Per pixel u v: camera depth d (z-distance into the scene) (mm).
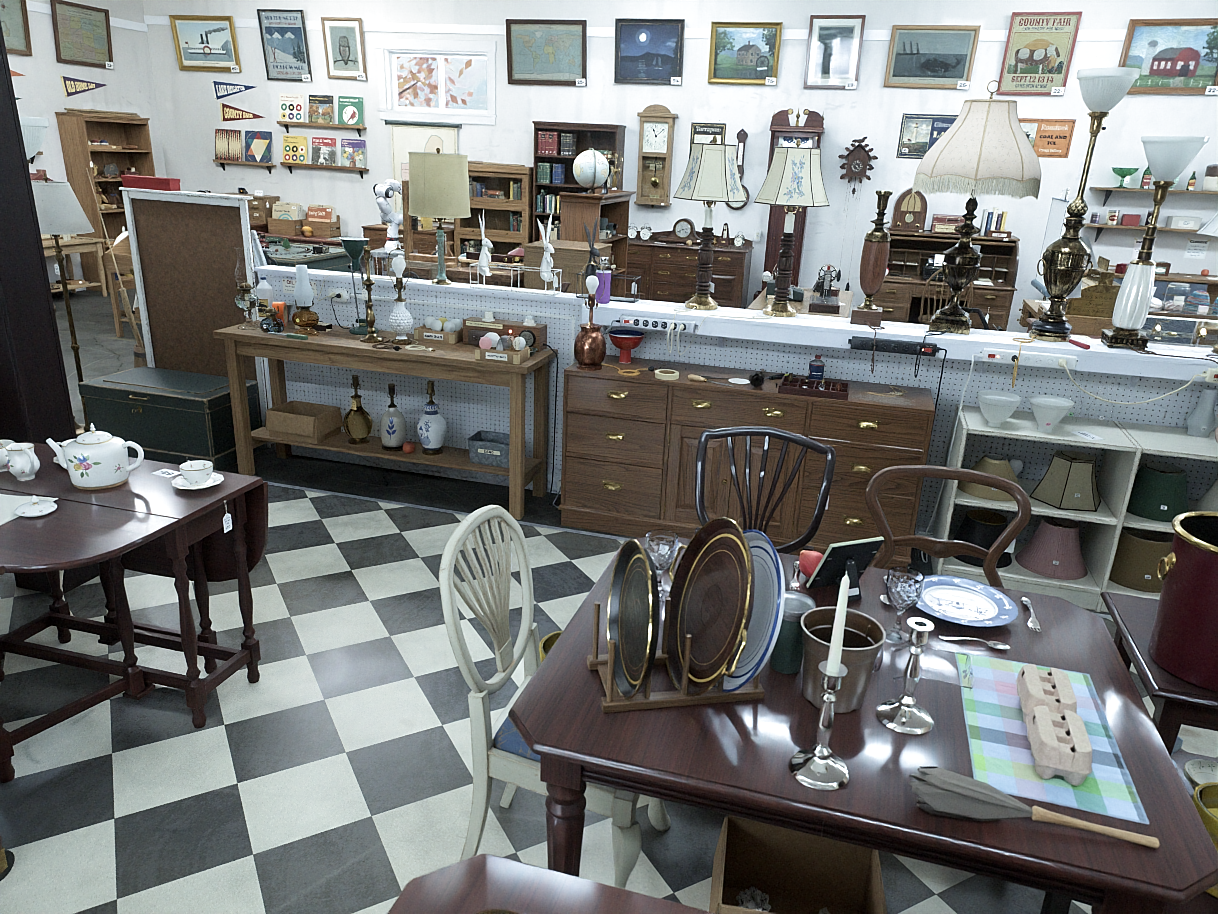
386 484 4836
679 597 1934
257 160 10377
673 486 4184
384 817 2477
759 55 8606
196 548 2930
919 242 8508
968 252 3874
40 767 2620
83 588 3619
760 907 2175
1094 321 5911
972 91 8253
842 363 4193
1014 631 2084
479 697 2023
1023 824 1479
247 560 2952
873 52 8370
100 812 2459
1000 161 3601
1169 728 2209
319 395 5043
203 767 2642
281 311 4680
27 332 3277
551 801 1761
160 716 2860
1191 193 7846
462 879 1312
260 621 3431
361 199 10237
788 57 8575
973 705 1790
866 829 1478
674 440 4110
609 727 1666
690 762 1582
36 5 8986
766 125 8815
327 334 4627
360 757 2709
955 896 2311
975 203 3845
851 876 2219
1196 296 6017
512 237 9559
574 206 7365
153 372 5169
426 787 2596
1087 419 3950
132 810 2470
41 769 2612
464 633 3410
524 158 9573
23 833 2381
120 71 10032
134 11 10119
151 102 10490
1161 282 7920
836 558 2165
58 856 2311
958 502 3838
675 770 1560
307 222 10168
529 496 4765
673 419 4076
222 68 10166
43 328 3337
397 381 4877
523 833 2441
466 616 3532
